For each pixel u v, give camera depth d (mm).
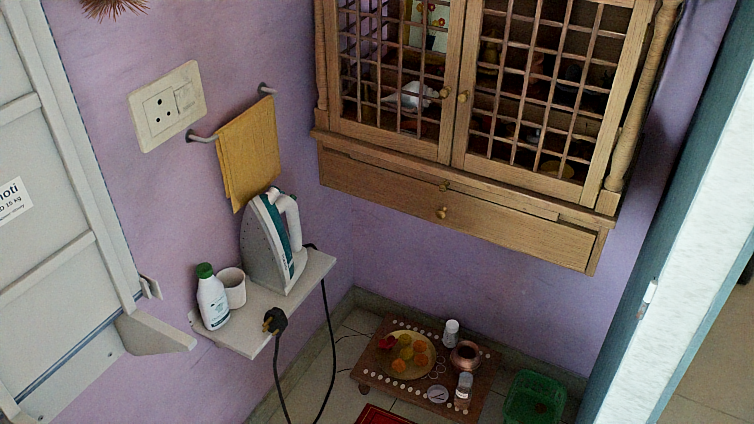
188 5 971
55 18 769
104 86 872
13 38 674
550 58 1226
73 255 842
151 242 1068
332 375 1845
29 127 730
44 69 713
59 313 863
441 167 1114
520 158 1091
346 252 1893
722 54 936
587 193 996
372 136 1164
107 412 1100
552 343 1720
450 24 945
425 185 1157
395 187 1201
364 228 1843
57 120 750
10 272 769
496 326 1798
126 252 949
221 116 1135
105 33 845
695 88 1127
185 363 1281
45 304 835
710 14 1043
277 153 1263
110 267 912
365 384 1725
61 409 989
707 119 832
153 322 971
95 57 843
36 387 870
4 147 709
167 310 1169
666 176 1257
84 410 1043
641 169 1277
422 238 1740
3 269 758
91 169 836
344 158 1226
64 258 830
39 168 761
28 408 924
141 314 985
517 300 1691
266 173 1241
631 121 891
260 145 1193
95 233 865
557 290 1594
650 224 1315
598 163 954
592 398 1242
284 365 1737
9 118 694
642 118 887
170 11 941
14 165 728
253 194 1222
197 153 1106
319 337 1883
